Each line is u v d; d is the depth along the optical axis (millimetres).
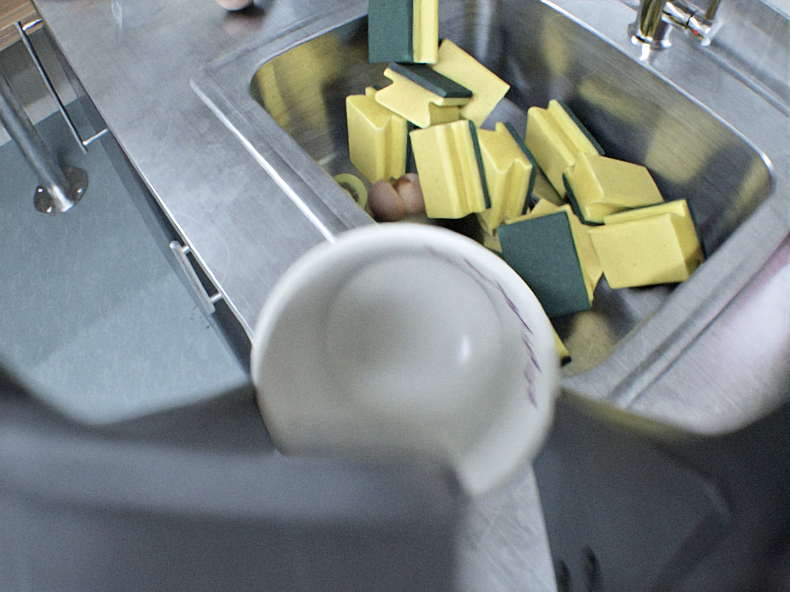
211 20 638
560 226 552
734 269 448
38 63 930
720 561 58
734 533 56
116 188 1720
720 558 58
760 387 398
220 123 544
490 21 726
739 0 538
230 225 481
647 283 564
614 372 407
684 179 621
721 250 458
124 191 1712
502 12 706
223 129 540
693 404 394
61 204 1688
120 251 1597
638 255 556
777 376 402
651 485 76
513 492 369
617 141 675
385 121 640
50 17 677
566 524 113
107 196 1705
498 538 354
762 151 518
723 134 547
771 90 571
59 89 1881
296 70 625
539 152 713
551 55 684
